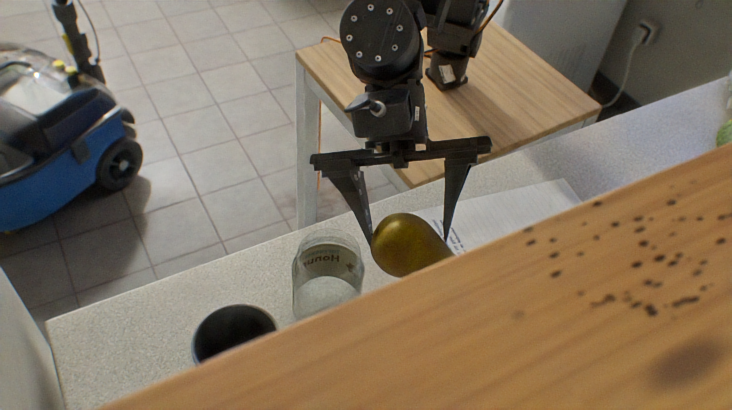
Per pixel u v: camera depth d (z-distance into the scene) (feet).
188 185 6.479
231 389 0.719
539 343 0.792
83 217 6.096
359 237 2.432
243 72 7.806
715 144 2.981
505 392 0.744
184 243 5.982
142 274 5.715
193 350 1.676
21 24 8.068
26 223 5.628
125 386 1.965
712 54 6.588
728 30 6.365
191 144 6.883
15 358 1.815
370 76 1.899
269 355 0.751
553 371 0.768
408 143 1.911
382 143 1.938
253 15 8.665
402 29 1.666
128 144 6.136
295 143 7.028
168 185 6.457
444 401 0.730
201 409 0.702
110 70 7.614
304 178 4.198
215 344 1.856
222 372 0.732
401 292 0.826
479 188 2.663
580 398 0.747
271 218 6.273
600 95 8.060
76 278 5.635
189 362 2.033
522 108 3.355
